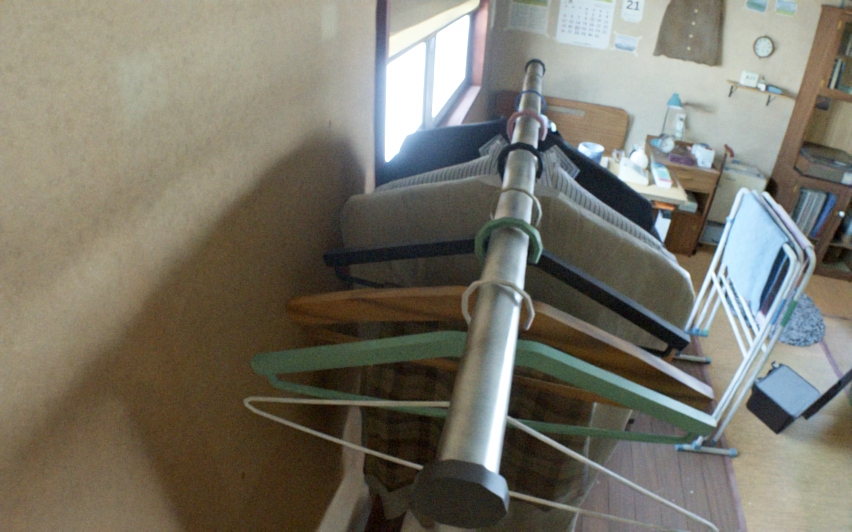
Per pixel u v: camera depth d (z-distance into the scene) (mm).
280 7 525
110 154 329
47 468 297
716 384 2189
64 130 282
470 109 2270
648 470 1797
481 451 181
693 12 2687
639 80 3054
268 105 550
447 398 617
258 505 683
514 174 396
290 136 621
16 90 239
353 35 761
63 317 307
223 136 474
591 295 487
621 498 1696
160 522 443
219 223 497
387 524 1595
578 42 3017
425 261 658
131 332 384
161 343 427
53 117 271
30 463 282
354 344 404
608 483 1752
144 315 398
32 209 268
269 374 432
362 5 770
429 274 668
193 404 491
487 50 2778
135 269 379
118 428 376
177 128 401
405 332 586
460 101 2297
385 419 667
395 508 1011
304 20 589
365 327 747
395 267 671
